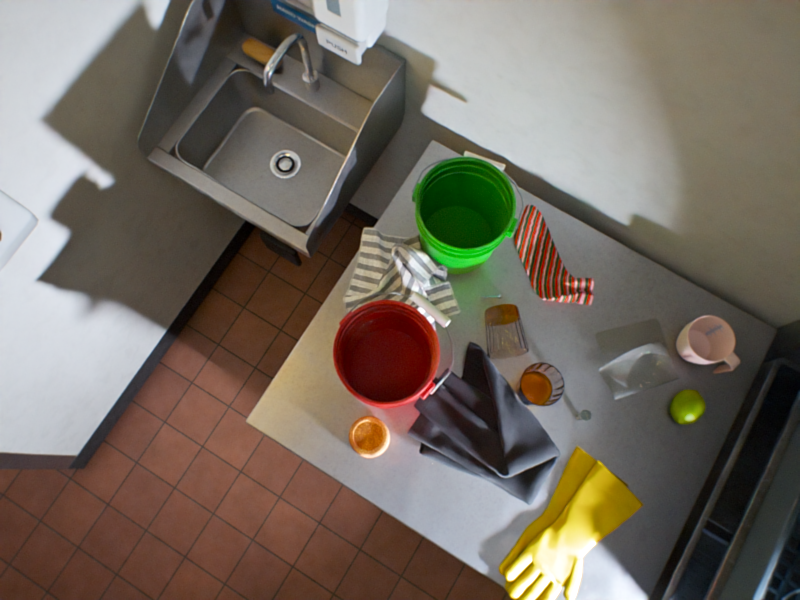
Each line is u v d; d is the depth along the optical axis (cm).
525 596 114.8
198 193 181.6
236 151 156.8
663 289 129.9
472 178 122.1
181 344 219.1
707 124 96.7
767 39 78.8
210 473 208.8
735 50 82.7
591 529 117.1
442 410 122.8
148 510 205.9
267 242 182.6
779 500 115.0
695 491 120.4
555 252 131.3
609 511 118.0
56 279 145.3
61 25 110.1
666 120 100.8
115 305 173.7
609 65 97.2
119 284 169.9
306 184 154.8
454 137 142.1
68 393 176.1
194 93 145.0
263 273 225.4
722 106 92.0
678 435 122.9
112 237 156.0
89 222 145.0
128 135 141.2
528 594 114.8
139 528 204.6
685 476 121.0
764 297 129.7
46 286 143.5
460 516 119.1
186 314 216.5
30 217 104.6
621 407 124.1
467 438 120.8
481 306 128.9
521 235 131.2
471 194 128.0
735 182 104.5
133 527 204.7
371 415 123.6
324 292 223.8
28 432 168.5
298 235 137.7
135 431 212.0
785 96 84.6
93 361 179.0
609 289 129.9
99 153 135.8
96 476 208.4
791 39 77.0
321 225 133.6
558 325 128.0
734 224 114.3
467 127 135.4
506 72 112.2
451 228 132.6
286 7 130.6
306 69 139.0
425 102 135.9
